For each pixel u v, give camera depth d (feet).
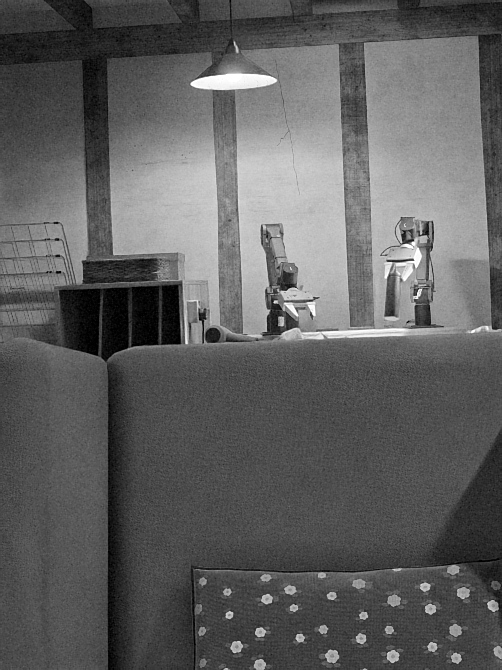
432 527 4.676
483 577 4.435
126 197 16.257
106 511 4.823
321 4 15.902
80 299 15.065
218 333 14.275
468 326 15.919
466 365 4.740
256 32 15.967
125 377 4.871
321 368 4.797
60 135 16.301
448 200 15.868
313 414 4.772
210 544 4.751
